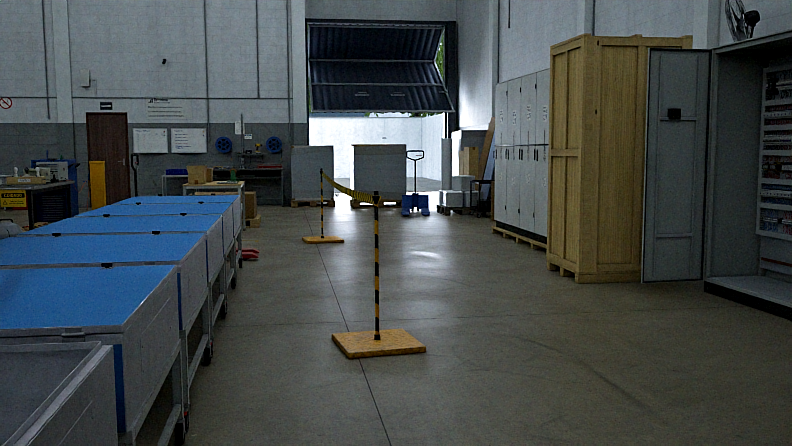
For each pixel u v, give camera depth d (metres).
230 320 5.569
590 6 12.035
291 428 3.410
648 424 3.437
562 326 5.329
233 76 16.778
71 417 1.572
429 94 20.909
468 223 12.656
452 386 3.999
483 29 18.541
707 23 8.591
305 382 4.081
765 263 6.512
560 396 3.830
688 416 3.536
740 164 6.517
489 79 17.564
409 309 5.918
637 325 5.348
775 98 6.335
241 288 6.848
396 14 21.019
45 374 1.948
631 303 6.102
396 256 8.828
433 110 20.091
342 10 20.788
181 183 16.855
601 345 4.812
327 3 20.708
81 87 16.328
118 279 2.806
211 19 16.580
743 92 6.450
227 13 16.617
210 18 16.575
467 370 4.286
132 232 4.418
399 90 20.966
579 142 6.894
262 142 17.025
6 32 15.988
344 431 3.370
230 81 16.780
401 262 8.361
